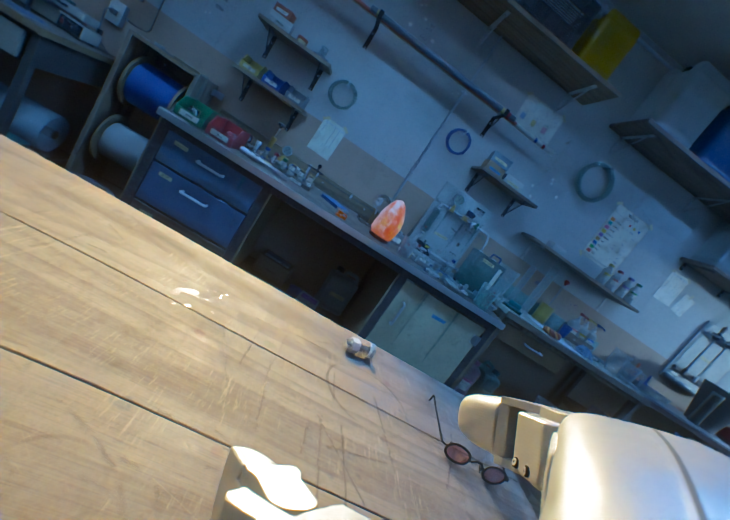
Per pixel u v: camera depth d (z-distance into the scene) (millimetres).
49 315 358
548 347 2087
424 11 2091
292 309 684
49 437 269
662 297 2672
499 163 2195
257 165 1650
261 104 2154
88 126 1848
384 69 2154
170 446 314
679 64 2269
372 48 2121
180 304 497
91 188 632
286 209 2320
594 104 2292
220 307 546
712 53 2076
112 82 1818
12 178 525
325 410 481
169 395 358
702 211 2527
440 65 2032
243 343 502
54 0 1721
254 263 2162
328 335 678
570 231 2496
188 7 2004
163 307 468
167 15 2007
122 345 377
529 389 2797
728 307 2735
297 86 2143
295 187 1745
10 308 342
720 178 2150
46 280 395
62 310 372
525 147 2329
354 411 517
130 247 543
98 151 1949
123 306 427
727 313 2747
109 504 255
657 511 52
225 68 2091
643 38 2216
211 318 508
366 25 2088
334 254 2417
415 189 2347
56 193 555
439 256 2263
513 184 2236
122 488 267
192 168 1600
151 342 404
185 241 666
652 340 2764
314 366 558
